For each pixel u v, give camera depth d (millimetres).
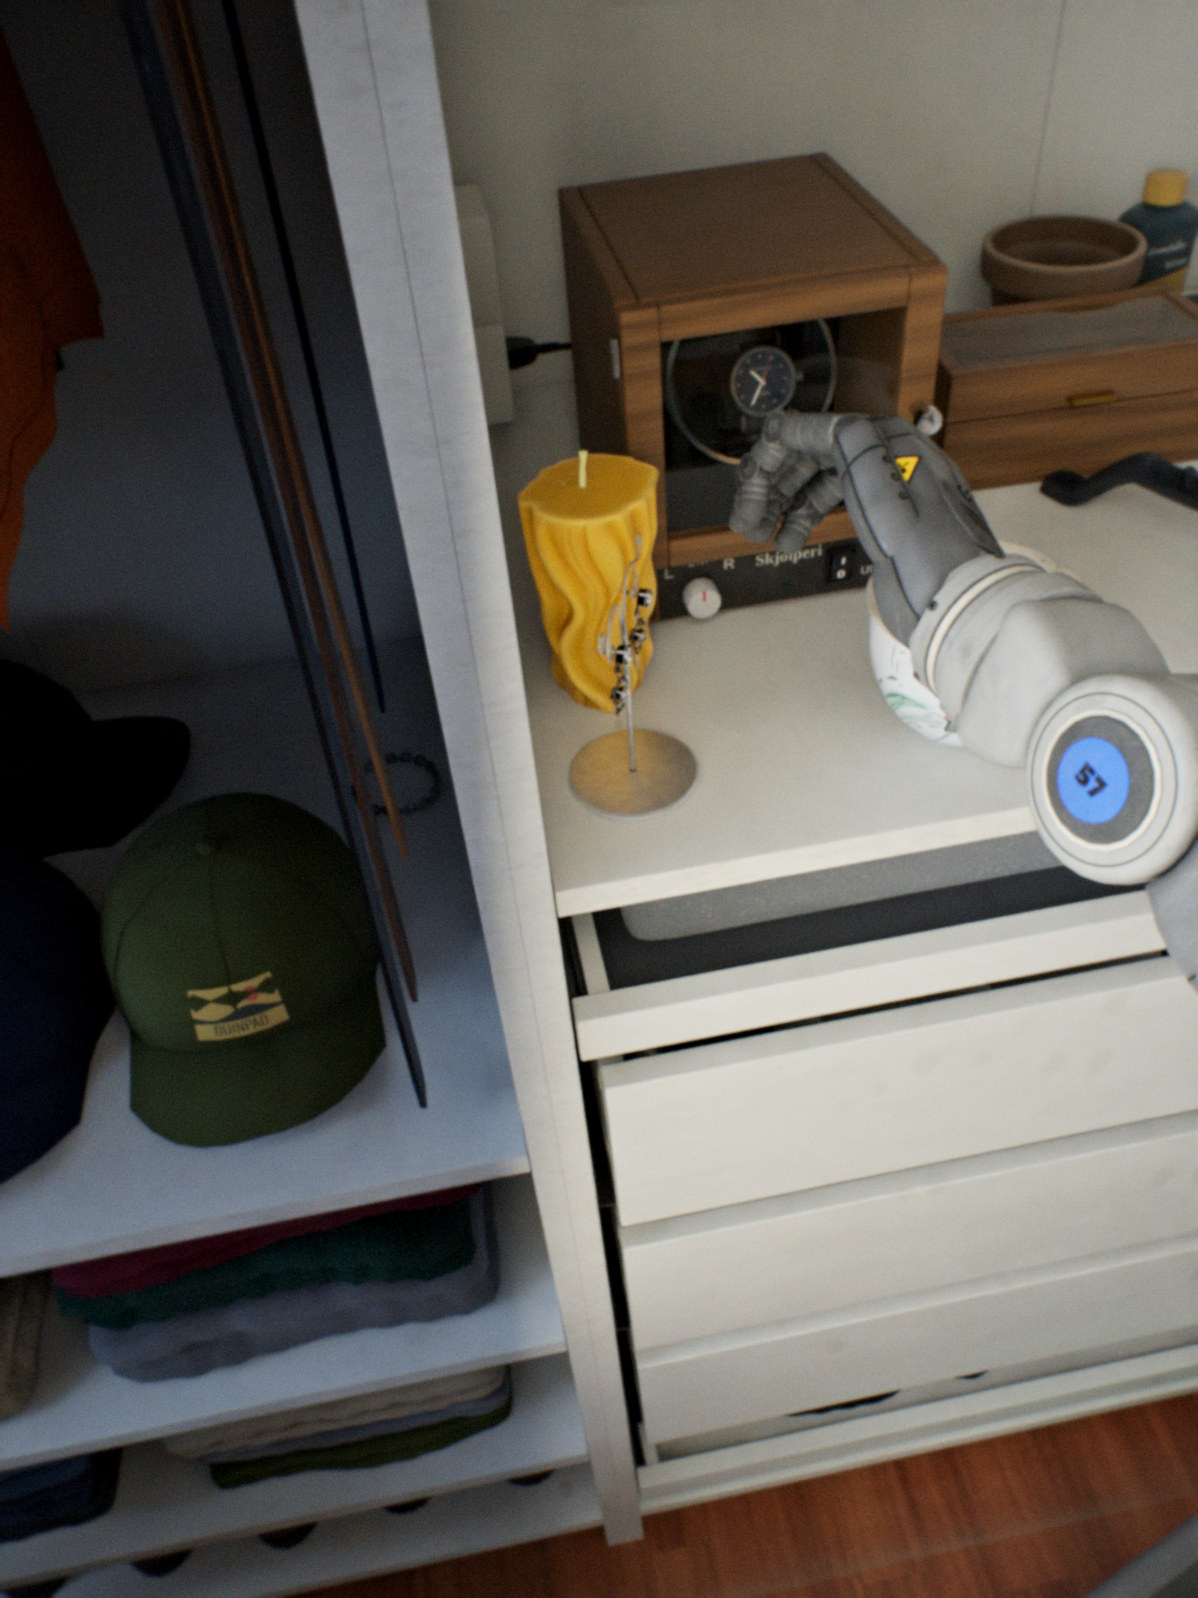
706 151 925
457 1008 841
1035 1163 880
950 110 936
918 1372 1093
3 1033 777
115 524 1036
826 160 763
